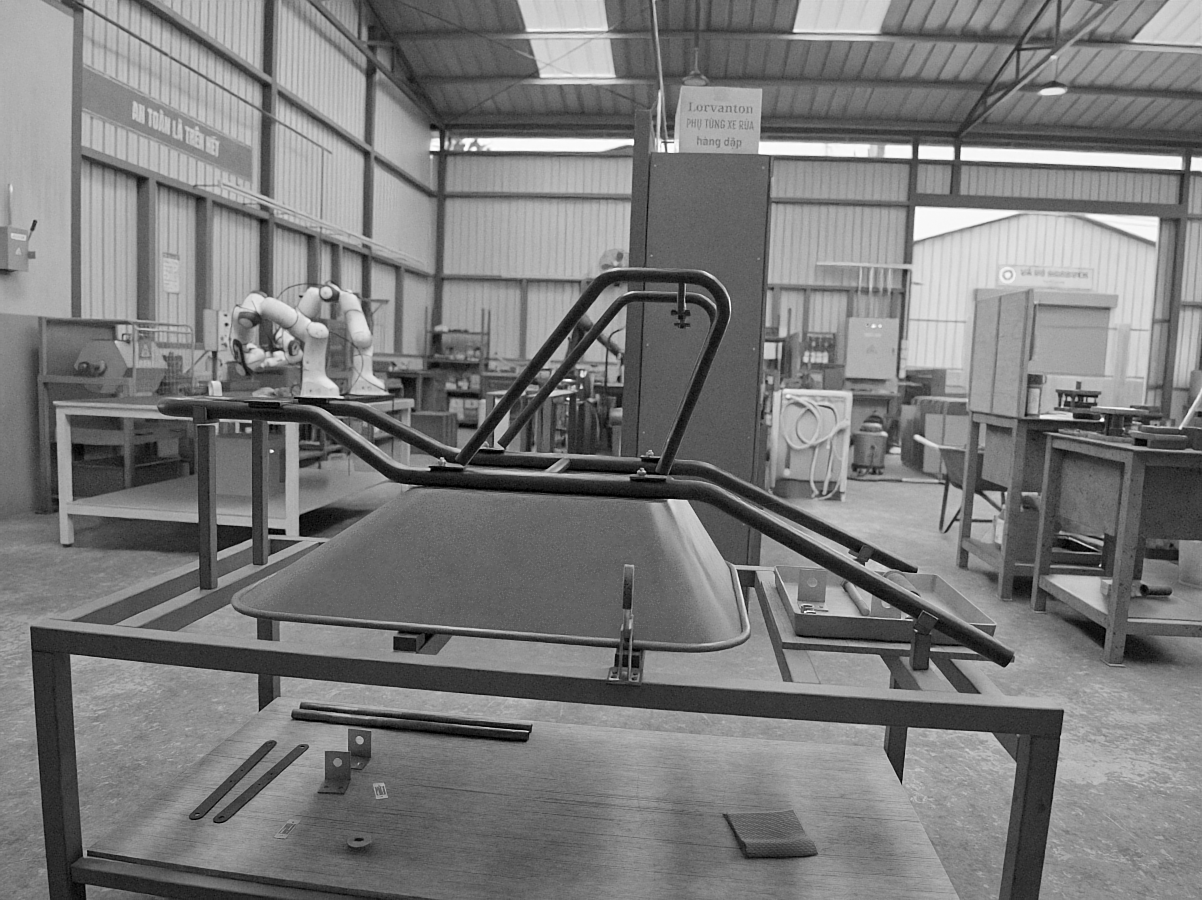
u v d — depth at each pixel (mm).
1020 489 3745
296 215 7396
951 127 11607
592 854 1379
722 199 2997
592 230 12410
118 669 2547
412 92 11581
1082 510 3322
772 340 9641
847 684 2696
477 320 12734
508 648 2927
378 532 1306
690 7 9415
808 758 1759
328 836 1394
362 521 1342
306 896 1247
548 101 11863
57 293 5048
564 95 11632
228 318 5710
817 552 1252
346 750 1712
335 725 1828
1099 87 10339
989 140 11628
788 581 1630
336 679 1186
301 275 8578
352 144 9646
